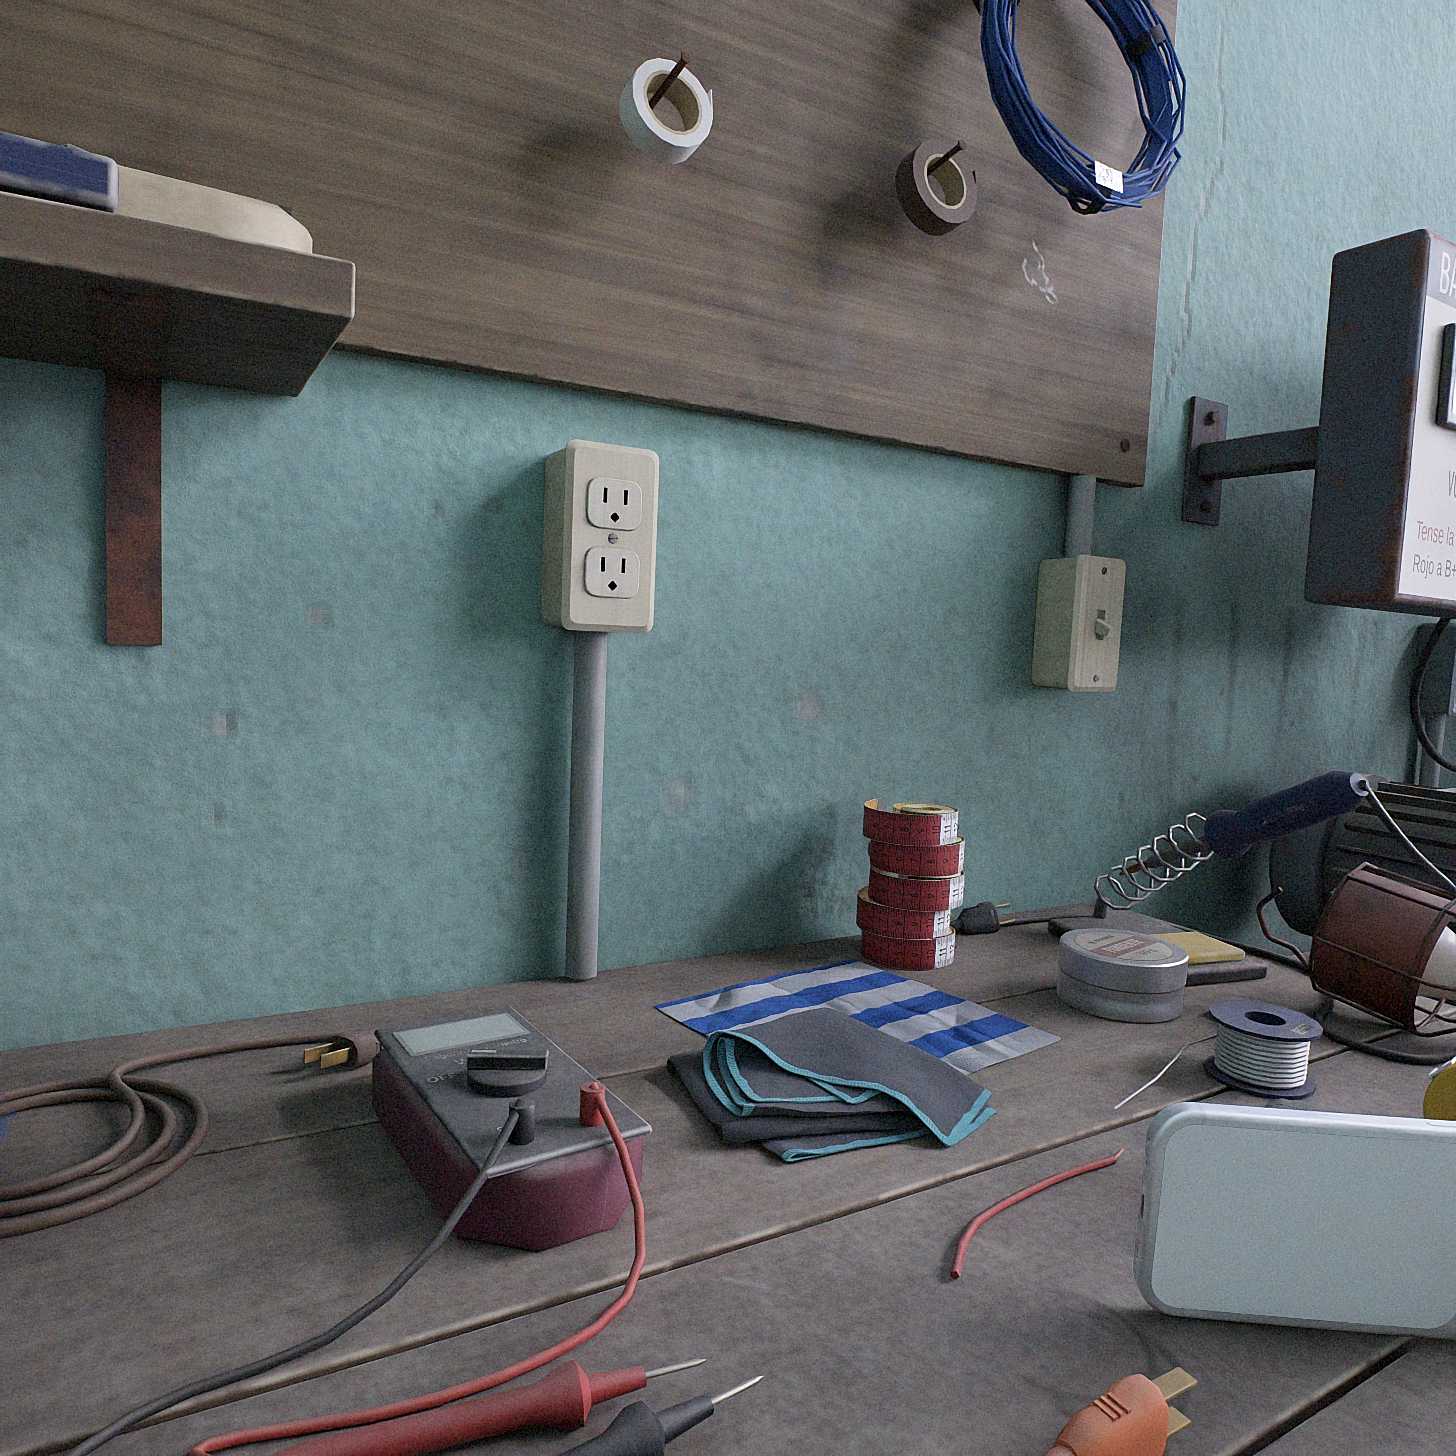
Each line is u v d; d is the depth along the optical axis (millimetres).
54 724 486
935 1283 340
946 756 785
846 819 742
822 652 715
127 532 488
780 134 633
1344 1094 503
